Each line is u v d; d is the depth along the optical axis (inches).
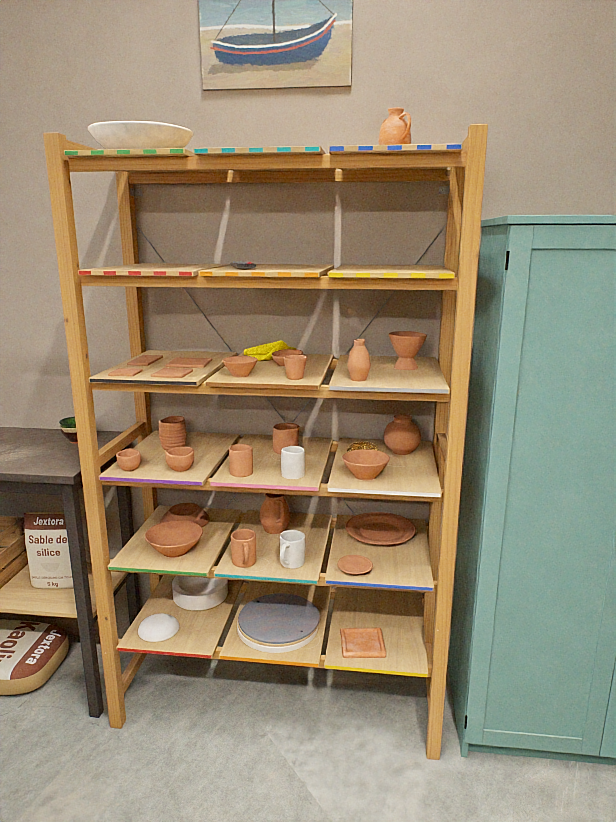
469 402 87.27
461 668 85.87
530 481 70.56
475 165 61.62
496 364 67.88
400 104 78.67
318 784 79.19
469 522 83.23
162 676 98.63
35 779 79.86
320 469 79.27
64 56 81.96
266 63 78.52
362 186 82.01
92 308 91.42
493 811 75.49
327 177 80.75
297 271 67.14
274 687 96.25
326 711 91.39
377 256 84.32
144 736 86.77
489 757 83.34
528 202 80.08
